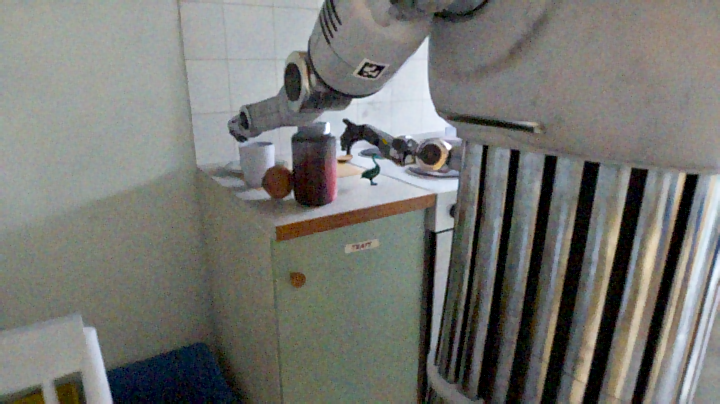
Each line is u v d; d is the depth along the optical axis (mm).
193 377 1422
